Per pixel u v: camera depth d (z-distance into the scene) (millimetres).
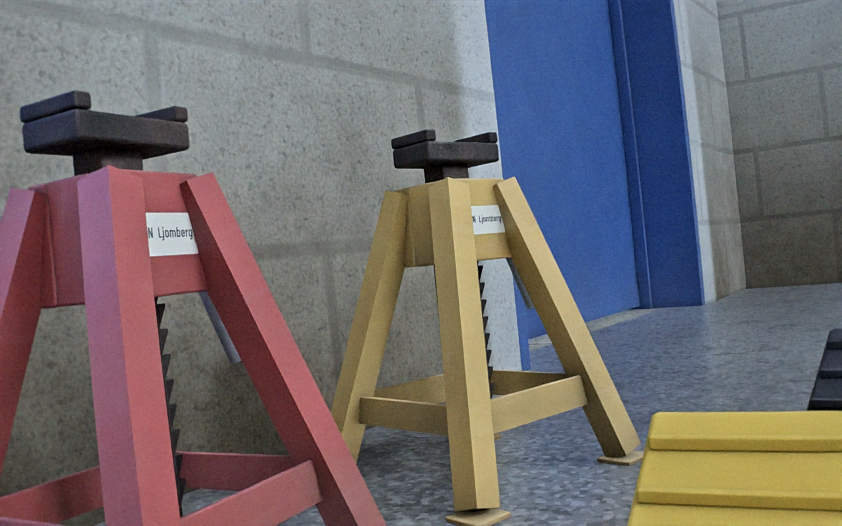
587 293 1795
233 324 442
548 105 1701
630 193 2048
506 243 656
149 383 357
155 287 406
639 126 2032
